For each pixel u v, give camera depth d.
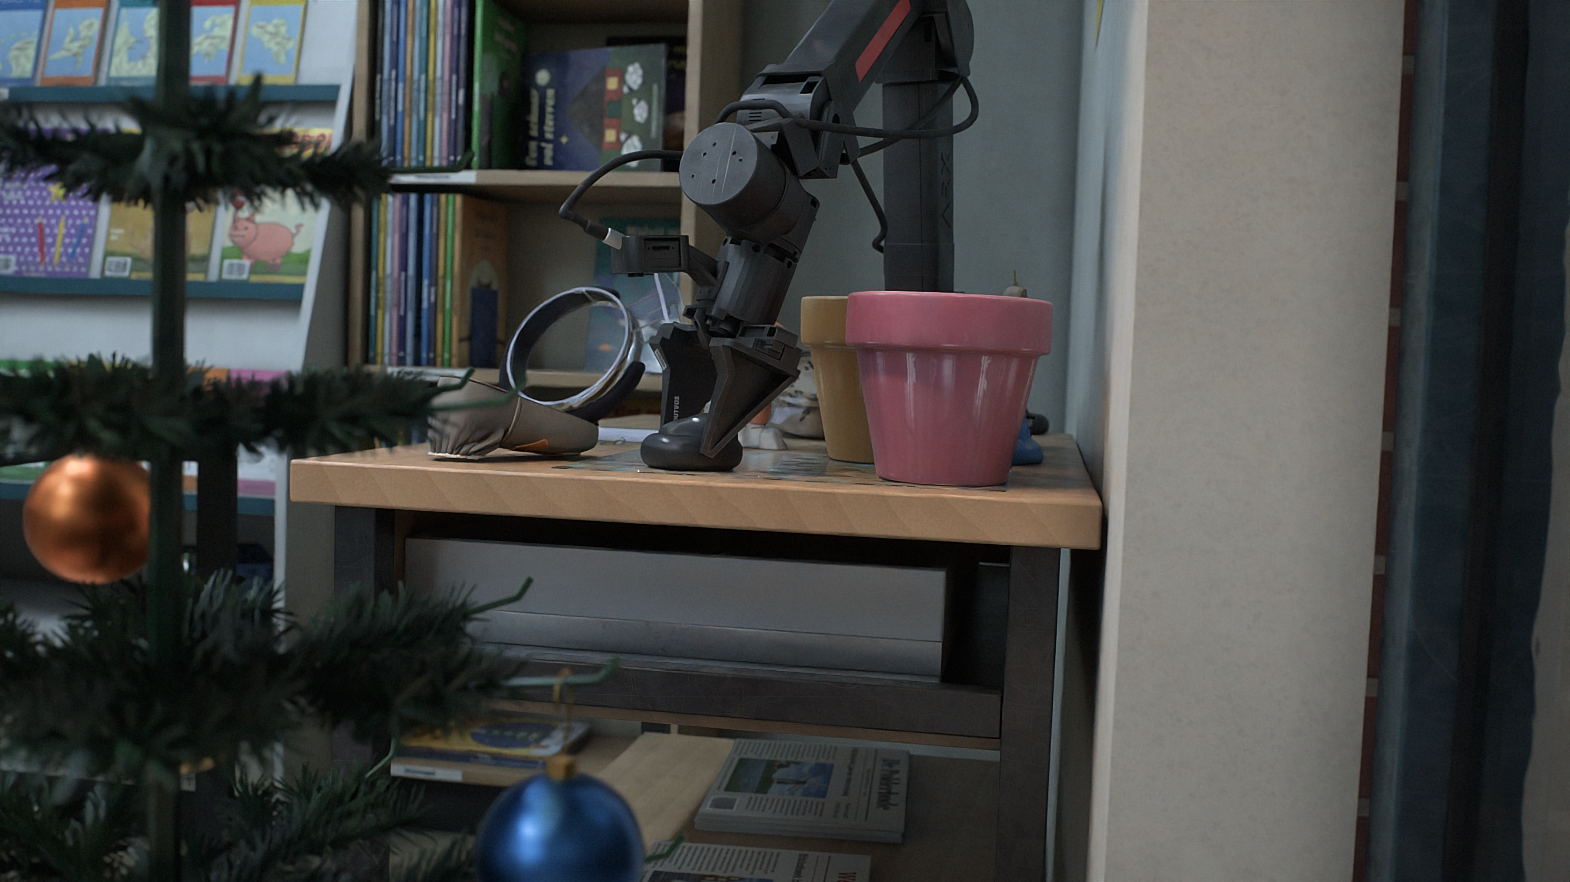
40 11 2.702
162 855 0.537
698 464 1.009
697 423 1.031
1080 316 1.834
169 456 0.529
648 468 1.022
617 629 1.041
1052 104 2.534
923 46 1.233
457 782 2.482
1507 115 0.649
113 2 2.685
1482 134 0.656
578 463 1.043
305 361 2.325
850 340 0.989
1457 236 0.661
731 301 1.024
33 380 0.425
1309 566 0.733
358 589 0.632
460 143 2.412
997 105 2.551
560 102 2.490
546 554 1.053
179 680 0.509
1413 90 0.707
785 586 1.023
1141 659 0.750
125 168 0.489
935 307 0.938
